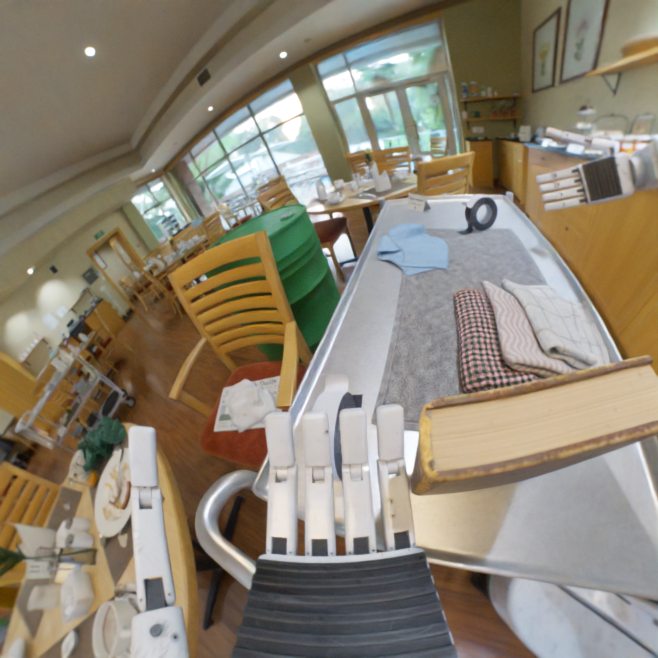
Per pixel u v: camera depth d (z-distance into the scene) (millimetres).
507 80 1431
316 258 962
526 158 1566
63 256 3035
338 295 1209
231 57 1828
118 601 151
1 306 1927
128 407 1885
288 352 638
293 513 89
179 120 2670
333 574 56
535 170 1231
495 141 2235
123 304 4701
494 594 252
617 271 571
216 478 1073
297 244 848
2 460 1554
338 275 2089
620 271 550
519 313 221
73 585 165
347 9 1129
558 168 892
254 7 1133
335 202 1360
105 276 4123
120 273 5656
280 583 52
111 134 2432
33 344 2570
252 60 1783
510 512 120
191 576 229
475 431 59
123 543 275
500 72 1394
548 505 105
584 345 169
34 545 223
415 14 1210
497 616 281
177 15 949
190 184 5743
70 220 2700
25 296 2360
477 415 62
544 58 826
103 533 277
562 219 1025
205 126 3624
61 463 1625
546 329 179
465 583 405
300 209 930
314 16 1177
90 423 1388
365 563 59
